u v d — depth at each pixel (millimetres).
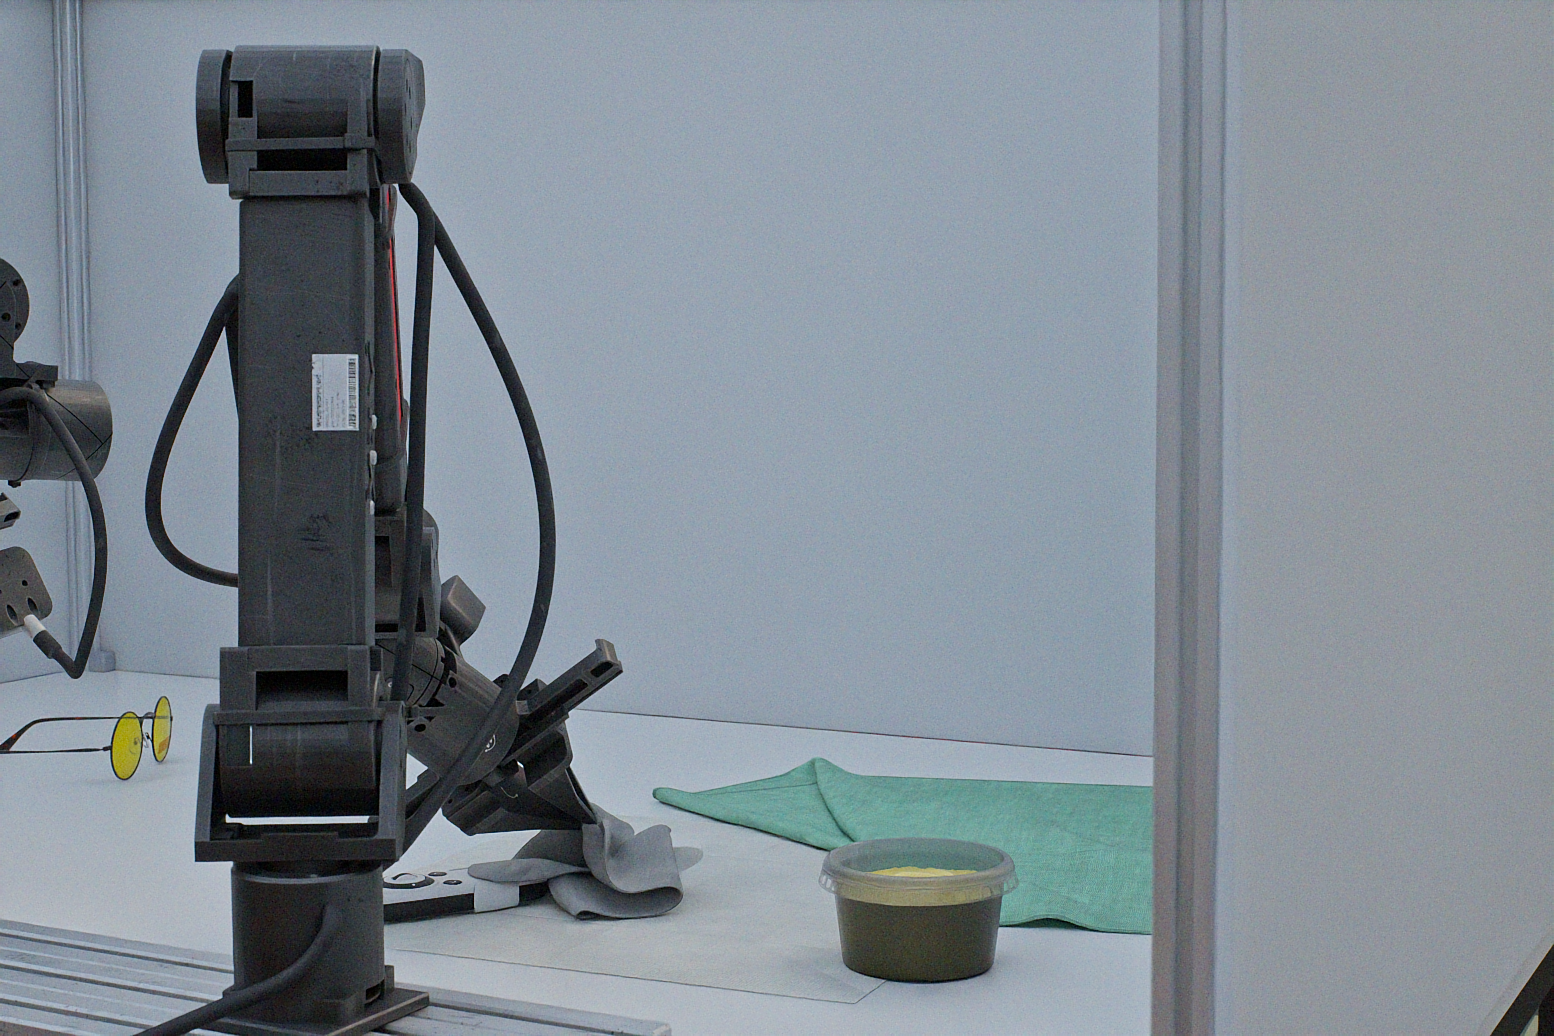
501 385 1984
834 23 1815
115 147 2160
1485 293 1014
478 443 2000
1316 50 749
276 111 958
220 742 937
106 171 2167
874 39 1801
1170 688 702
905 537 1823
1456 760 993
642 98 1899
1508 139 1051
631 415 1928
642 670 1943
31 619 1380
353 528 953
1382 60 830
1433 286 918
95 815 1551
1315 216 754
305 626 948
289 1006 927
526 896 1299
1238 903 703
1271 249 709
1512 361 1077
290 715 938
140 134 2145
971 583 1800
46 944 1071
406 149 980
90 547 2203
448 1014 961
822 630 1863
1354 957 840
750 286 1867
